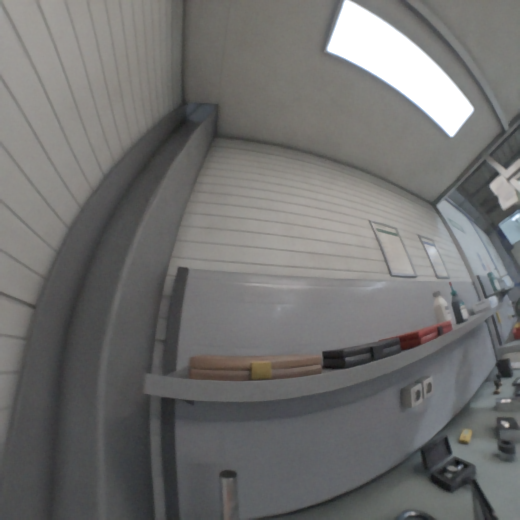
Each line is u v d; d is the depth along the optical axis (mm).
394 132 813
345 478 217
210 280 444
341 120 822
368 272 625
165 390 141
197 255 518
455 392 357
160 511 135
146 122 470
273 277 485
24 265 145
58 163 186
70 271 253
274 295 459
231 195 682
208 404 297
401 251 740
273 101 758
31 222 154
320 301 475
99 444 105
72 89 142
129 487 108
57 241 224
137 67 283
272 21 373
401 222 896
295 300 475
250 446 284
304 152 1042
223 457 235
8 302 111
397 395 354
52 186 187
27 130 99
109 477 87
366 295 516
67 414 148
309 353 407
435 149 819
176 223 504
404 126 754
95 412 175
